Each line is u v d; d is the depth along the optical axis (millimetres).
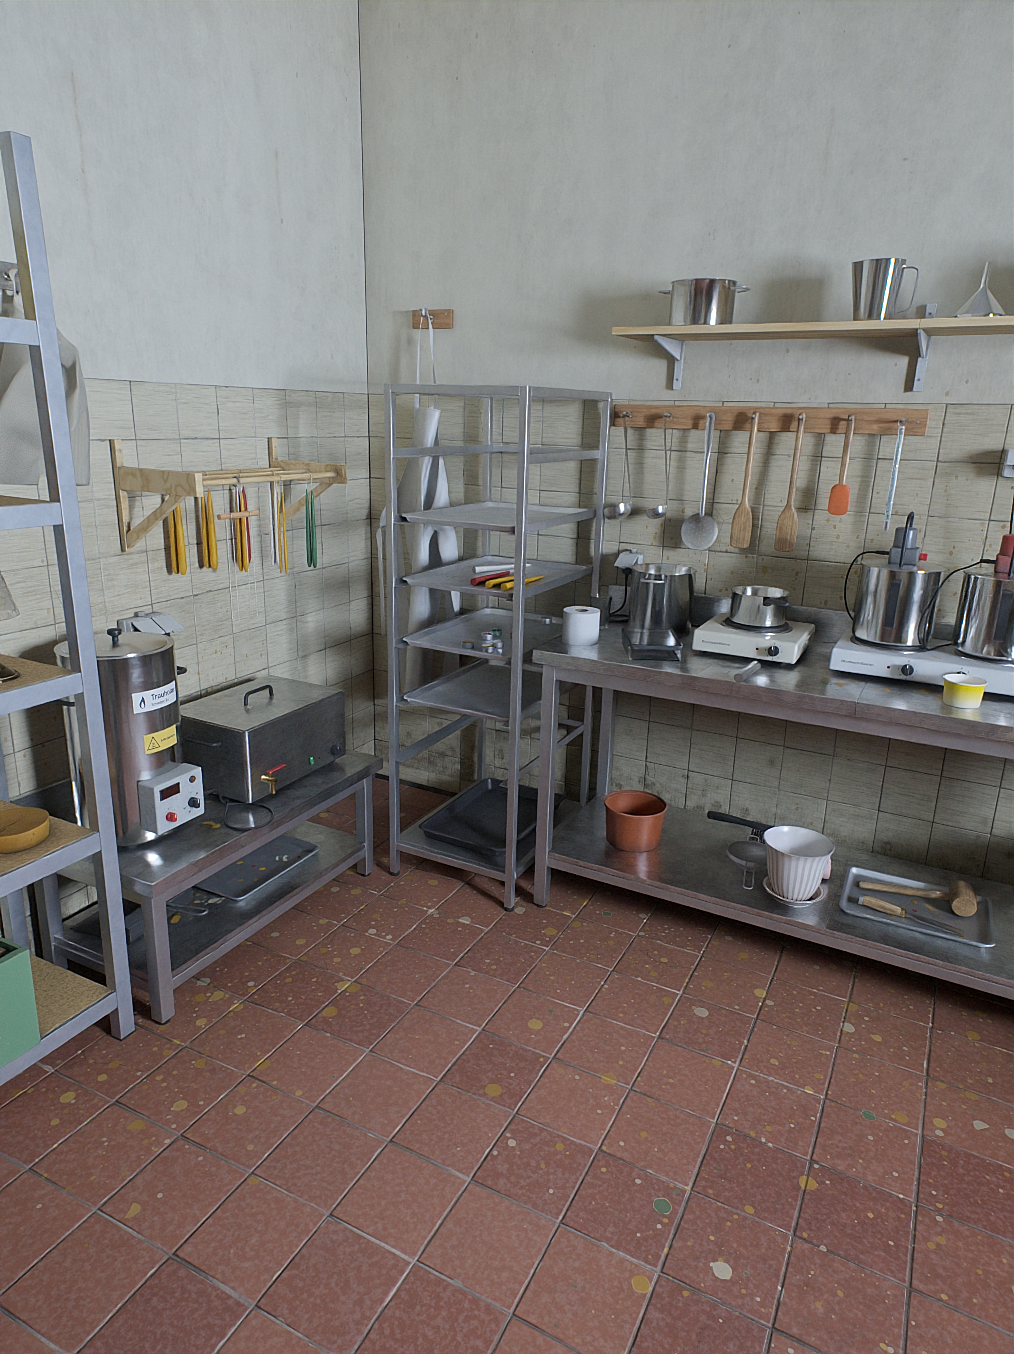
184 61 2416
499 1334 1534
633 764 3165
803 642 2488
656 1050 2200
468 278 3012
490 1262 1655
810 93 2431
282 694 2714
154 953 2177
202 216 2535
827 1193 1823
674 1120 1988
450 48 2856
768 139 2502
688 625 2735
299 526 3084
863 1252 1703
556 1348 1514
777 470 2695
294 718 2578
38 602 2268
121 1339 1517
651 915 2782
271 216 2762
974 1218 1786
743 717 2933
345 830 3278
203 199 2530
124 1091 2035
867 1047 2239
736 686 2294
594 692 3131
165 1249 1669
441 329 3105
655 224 2692
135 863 2174
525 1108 2008
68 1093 2027
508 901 2770
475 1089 2058
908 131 2351
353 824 3326
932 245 2383
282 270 2835
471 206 2947
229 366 2701
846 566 2670
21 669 1924
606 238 2768
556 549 3101
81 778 2185
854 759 2799
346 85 2970
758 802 2981
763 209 2547
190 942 2361
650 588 2676
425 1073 2102
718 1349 1522
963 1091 2110
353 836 2955
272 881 2667
